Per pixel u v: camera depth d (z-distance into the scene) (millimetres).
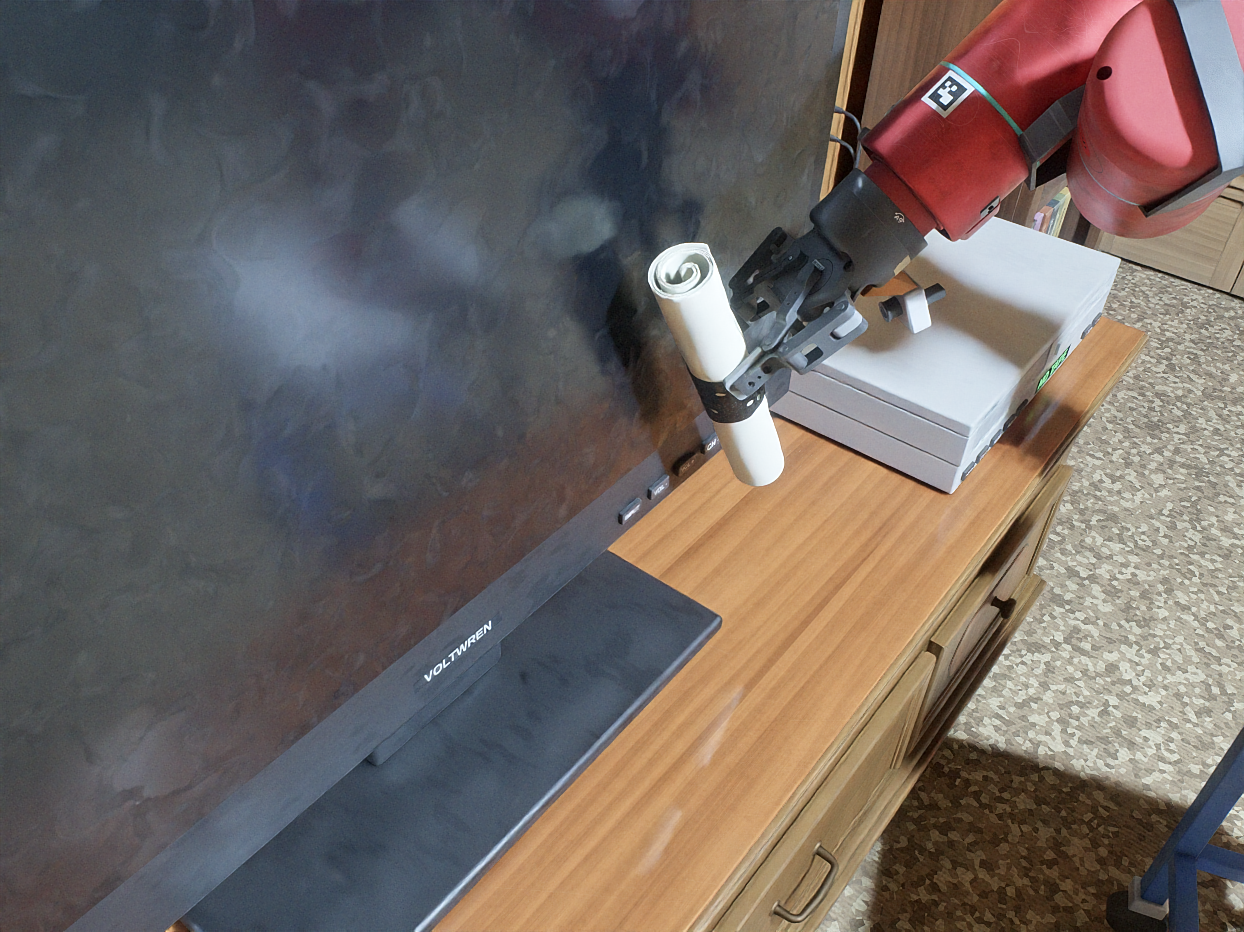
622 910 763
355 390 581
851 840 1297
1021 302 1221
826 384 1131
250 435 535
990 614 1441
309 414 561
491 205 605
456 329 627
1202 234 2566
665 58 677
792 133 856
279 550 587
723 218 826
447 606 747
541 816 817
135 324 456
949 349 1143
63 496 464
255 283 497
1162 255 2648
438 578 723
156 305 460
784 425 1192
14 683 485
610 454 842
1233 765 1143
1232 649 1757
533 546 807
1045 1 685
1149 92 560
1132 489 2053
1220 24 546
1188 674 1714
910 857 1458
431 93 534
